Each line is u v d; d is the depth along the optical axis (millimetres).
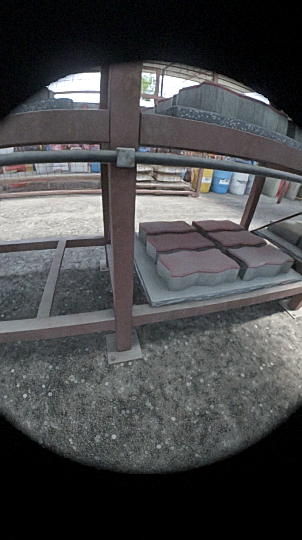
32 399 393
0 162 193
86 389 433
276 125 315
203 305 493
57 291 720
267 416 386
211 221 833
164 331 601
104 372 475
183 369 497
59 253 662
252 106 280
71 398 411
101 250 1015
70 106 210
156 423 381
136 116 218
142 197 2091
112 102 202
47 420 360
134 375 475
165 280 528
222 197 2467
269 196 3035
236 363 516
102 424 371
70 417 375
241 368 503
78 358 501
